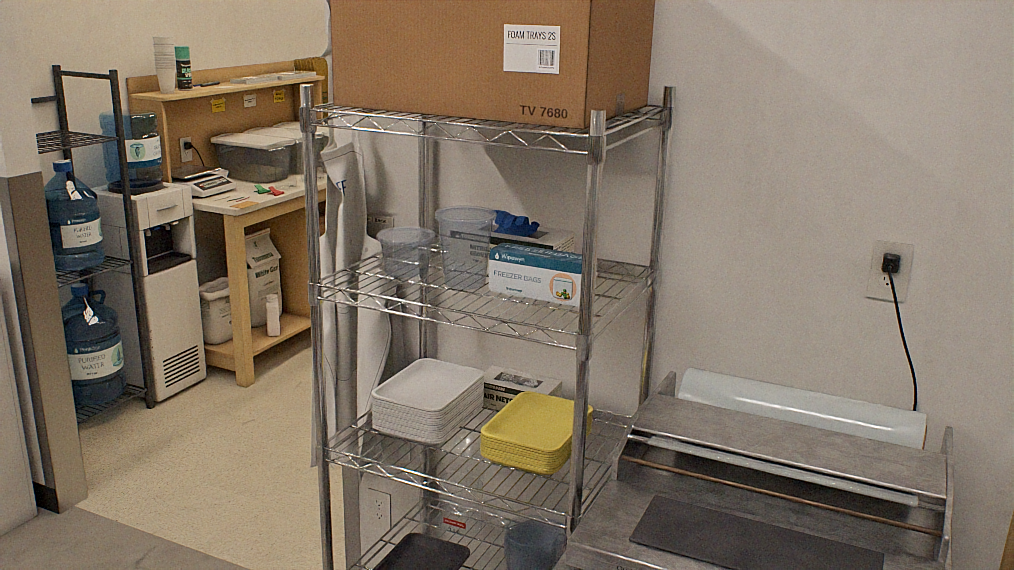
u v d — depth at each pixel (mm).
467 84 1553
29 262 2890
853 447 1617
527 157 2005
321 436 1877
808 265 1809
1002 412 1730
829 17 1664
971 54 1583
